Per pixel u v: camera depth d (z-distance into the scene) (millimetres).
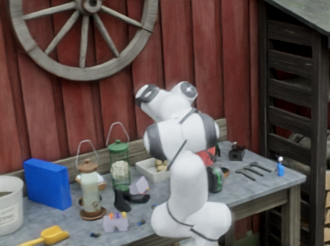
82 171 2261
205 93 2949
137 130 2797
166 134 1717
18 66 2426
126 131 2767
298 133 2946
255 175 2631
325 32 2562
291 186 2561
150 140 1719
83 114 2630
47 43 2482
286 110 3265
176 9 2741
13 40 2404
